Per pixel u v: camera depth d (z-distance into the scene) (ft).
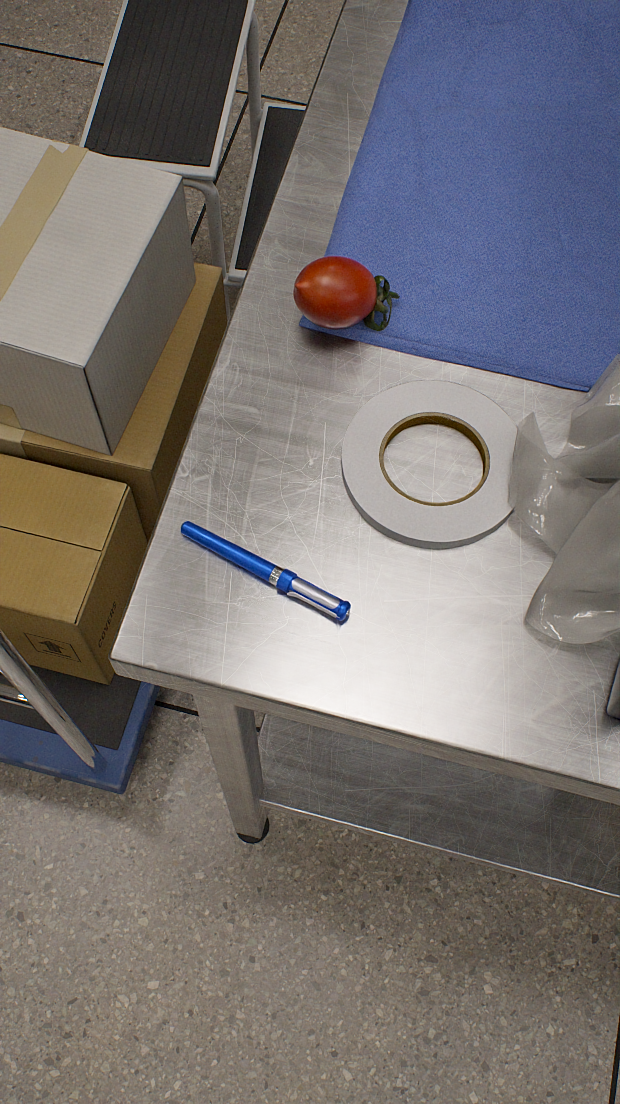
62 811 5.126
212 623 2.405
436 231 2.888
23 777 5.195
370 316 2.705
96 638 4.405
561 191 2.954
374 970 4.835
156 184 4.135
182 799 5.157
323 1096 4.614
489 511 2.490
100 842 5.066
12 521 4.273
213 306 4.792
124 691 4.814
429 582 2.454
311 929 4.908
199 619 2.409
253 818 4.501
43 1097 4.602
